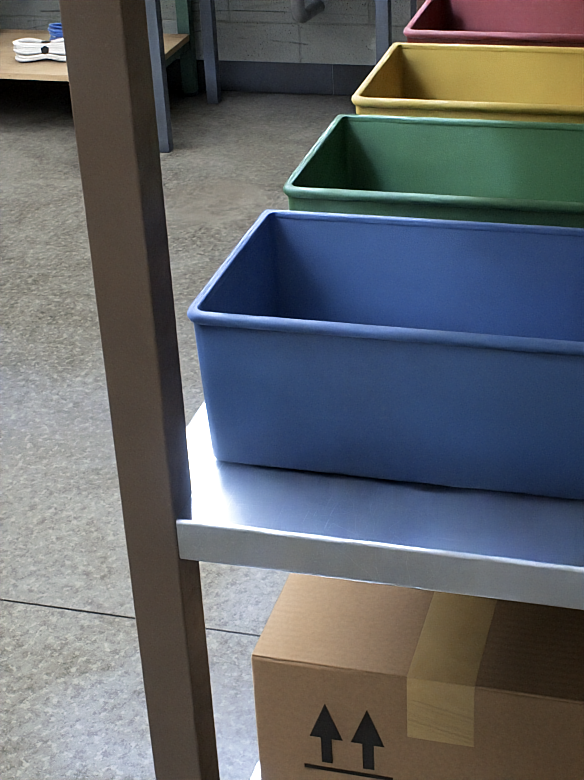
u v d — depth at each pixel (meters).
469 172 1.213
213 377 0.925
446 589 0.872
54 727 2.084
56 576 2.404
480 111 1.237
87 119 0.787
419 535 0.876
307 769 1.110
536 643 1.065
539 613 1.096
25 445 2.780
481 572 0.859
